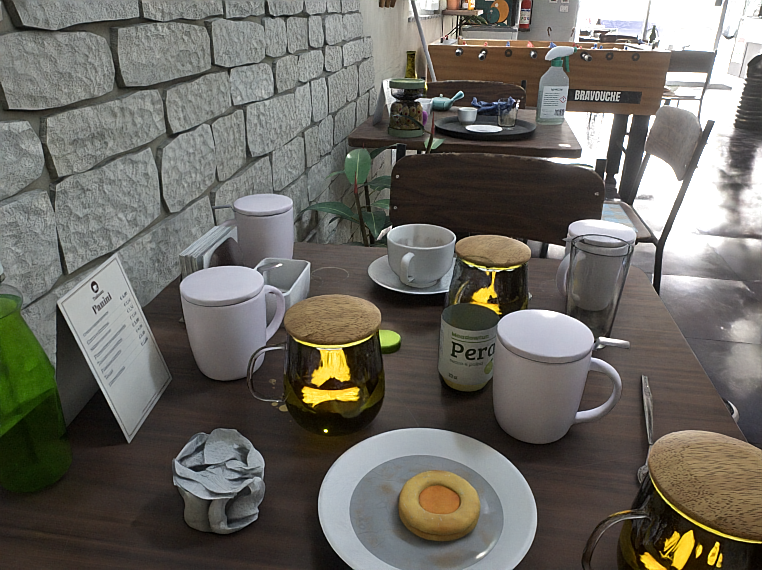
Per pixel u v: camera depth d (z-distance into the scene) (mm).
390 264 830
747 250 3028
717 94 8599
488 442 551
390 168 3075
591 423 578
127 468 513
